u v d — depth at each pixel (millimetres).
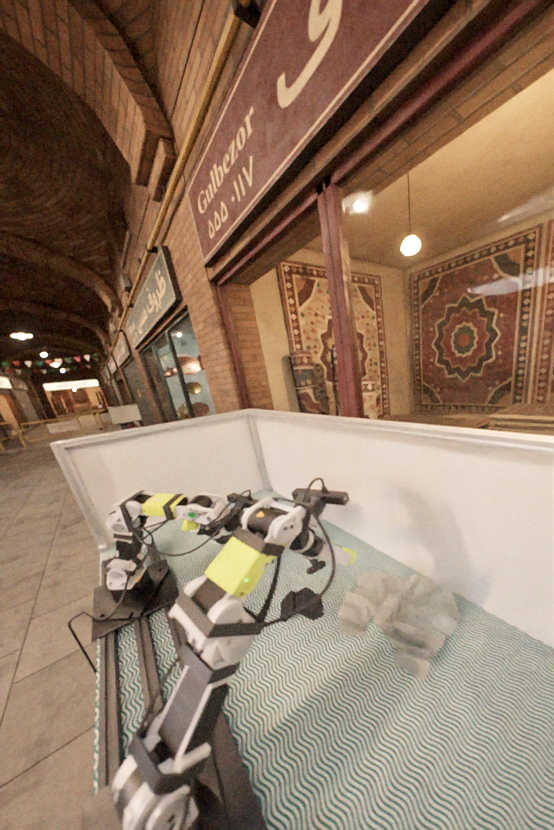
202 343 2136
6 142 2608
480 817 349
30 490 3626
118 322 5166
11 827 750
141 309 3168
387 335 2806
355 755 417
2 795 813
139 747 324
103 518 1063
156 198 1862
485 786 374
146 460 1115
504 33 524
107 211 3201
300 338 2159
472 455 545
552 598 509
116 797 305
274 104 876
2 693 1102
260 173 1018
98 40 1313
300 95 796
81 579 1741
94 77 1481
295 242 1343
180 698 354
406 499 718
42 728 969
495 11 519
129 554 686
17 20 1362
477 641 564
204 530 628
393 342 2879
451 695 479
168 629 670
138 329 3657
